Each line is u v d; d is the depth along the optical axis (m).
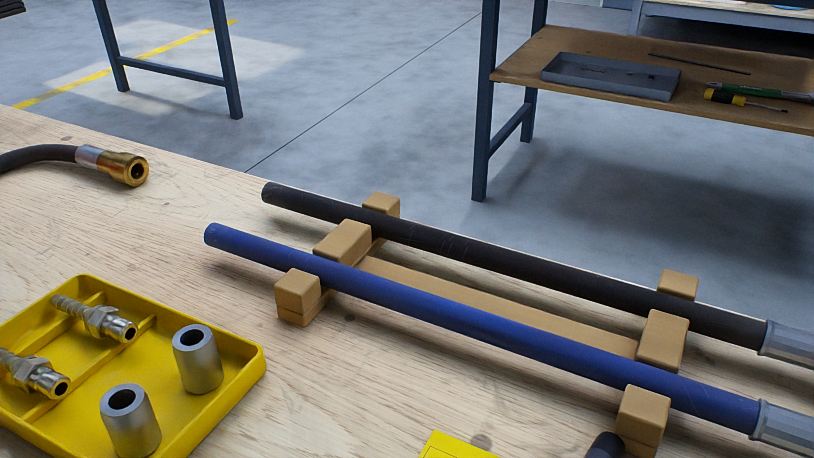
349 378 0.394
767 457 0.343
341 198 2.188
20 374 0.369
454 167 2.358
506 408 0.373
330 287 0.440
